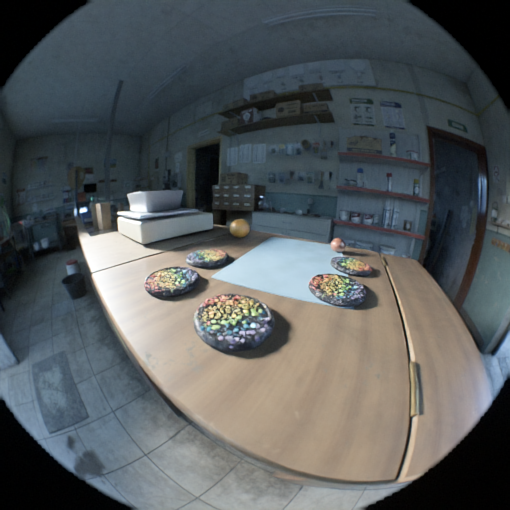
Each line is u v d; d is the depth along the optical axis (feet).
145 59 3.802
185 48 3.790
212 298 0.757
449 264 4.979
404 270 1.102
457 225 4.480
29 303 2.886
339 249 1.481
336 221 5.277
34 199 6.304
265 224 6.665
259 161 7.504
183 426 1.660
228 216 9.241
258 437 0.225
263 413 0.294
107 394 1.758
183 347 0.505
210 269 1.153
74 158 8.900
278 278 1.037
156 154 12.403
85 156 9.758
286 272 1.122
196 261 1.184
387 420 0.182
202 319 0.614
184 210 1.947
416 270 1.080
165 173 11.593
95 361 2.397
